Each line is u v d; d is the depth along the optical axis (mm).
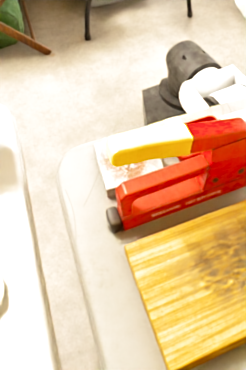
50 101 1846
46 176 1554
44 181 1538
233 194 627
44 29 2253
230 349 474
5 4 2067
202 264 531
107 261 554
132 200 559
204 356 457
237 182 623
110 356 474
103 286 531
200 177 605
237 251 542
